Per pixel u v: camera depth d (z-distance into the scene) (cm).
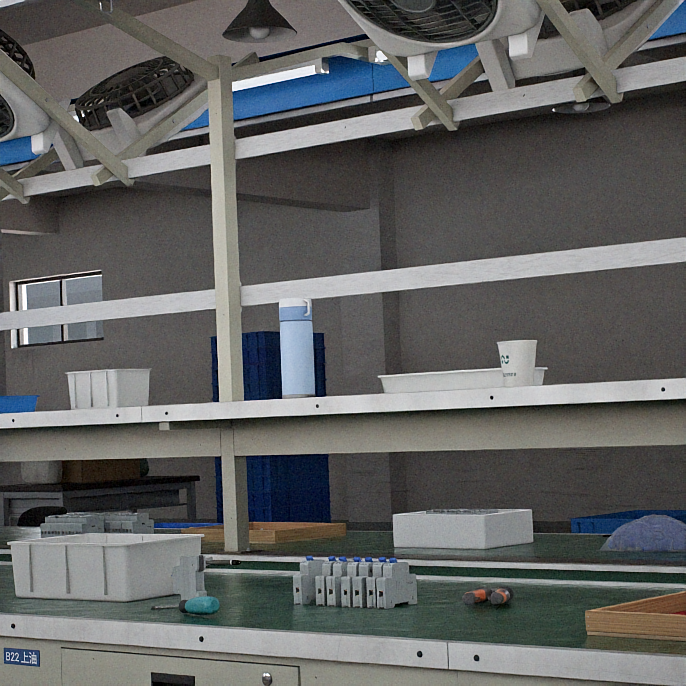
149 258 1748.7
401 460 1533.5
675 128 1368.5
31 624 269.7
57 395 1836.5
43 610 279.1
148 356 1748.4
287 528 444.7
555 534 406.1
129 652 259.8
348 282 357.8
